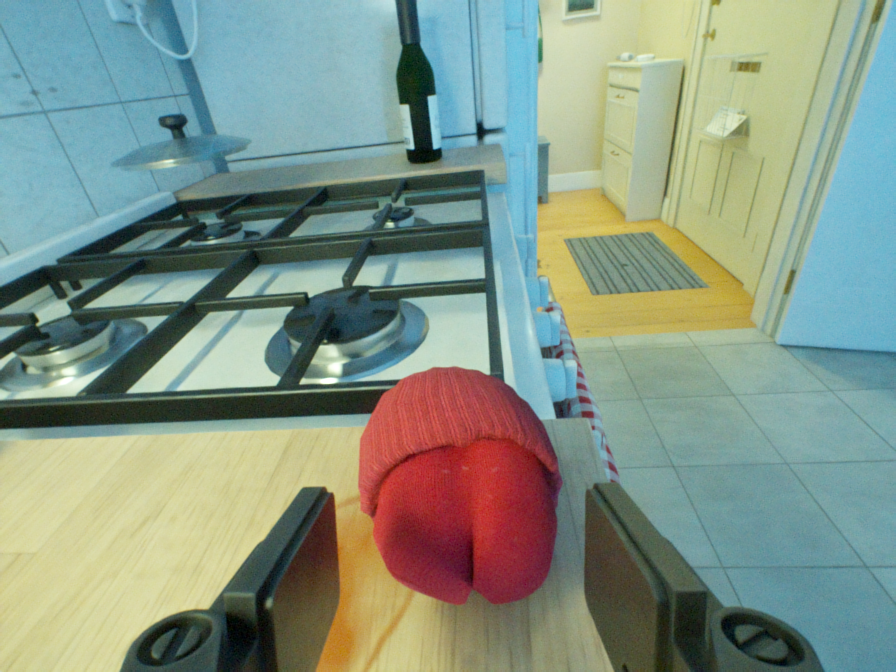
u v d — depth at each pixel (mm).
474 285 350
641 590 75
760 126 1918
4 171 530
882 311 1525
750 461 1263
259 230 696
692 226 2599
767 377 1553
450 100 865
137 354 315
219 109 899
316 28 817
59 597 160
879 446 1258
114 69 701
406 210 606
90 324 401
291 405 257
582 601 139
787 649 60
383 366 334
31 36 572
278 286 494
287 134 916
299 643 83
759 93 1911
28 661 142
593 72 3402
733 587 985
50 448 232
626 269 2399
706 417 1425
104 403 265
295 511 94
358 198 773
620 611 85
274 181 805
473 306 403
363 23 809
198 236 613
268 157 951
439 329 375
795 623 913
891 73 1216
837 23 1331
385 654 133
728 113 2122
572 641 130
